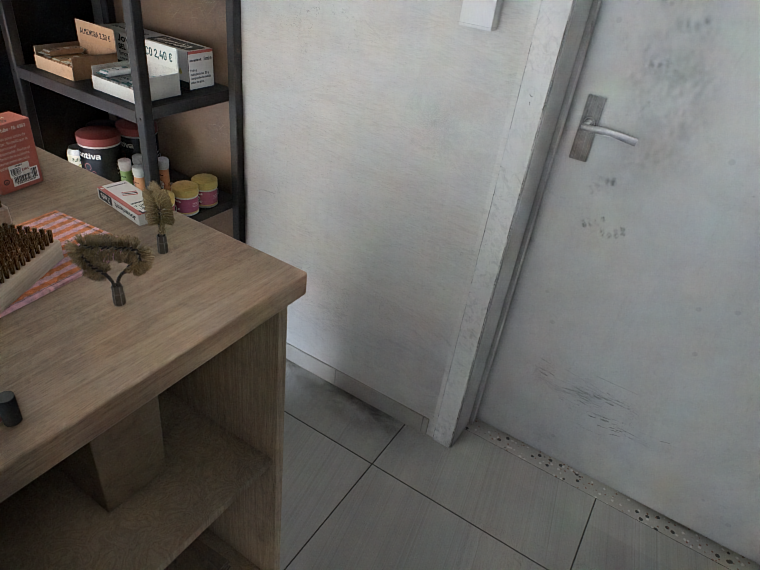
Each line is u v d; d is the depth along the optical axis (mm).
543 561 1475
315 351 1922
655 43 1150
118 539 865
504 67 1179
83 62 1504
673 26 1122
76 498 914
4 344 625
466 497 1613
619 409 1557
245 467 999
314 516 1511
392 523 1519
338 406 1852
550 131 1273
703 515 1556
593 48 1215
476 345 1523
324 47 1394
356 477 1629
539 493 1652
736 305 1279
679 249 1294
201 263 804
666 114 1193
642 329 1424
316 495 1565
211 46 1589
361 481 1619
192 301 728
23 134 902
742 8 1053
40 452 527
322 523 1498
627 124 1242
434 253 1479
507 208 1303
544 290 1527
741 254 1229
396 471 1661
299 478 1605
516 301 1589
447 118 1297
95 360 620
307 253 1739
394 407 1812
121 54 1641
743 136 1136
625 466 1626
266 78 1534
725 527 1535
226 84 1620
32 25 1621
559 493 1660
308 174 1599
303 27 1403
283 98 1532
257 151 1669
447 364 1620
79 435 560
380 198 1498
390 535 1489
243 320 725
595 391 1575
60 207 892
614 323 1458
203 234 872
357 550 1444
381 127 1403
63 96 1776
